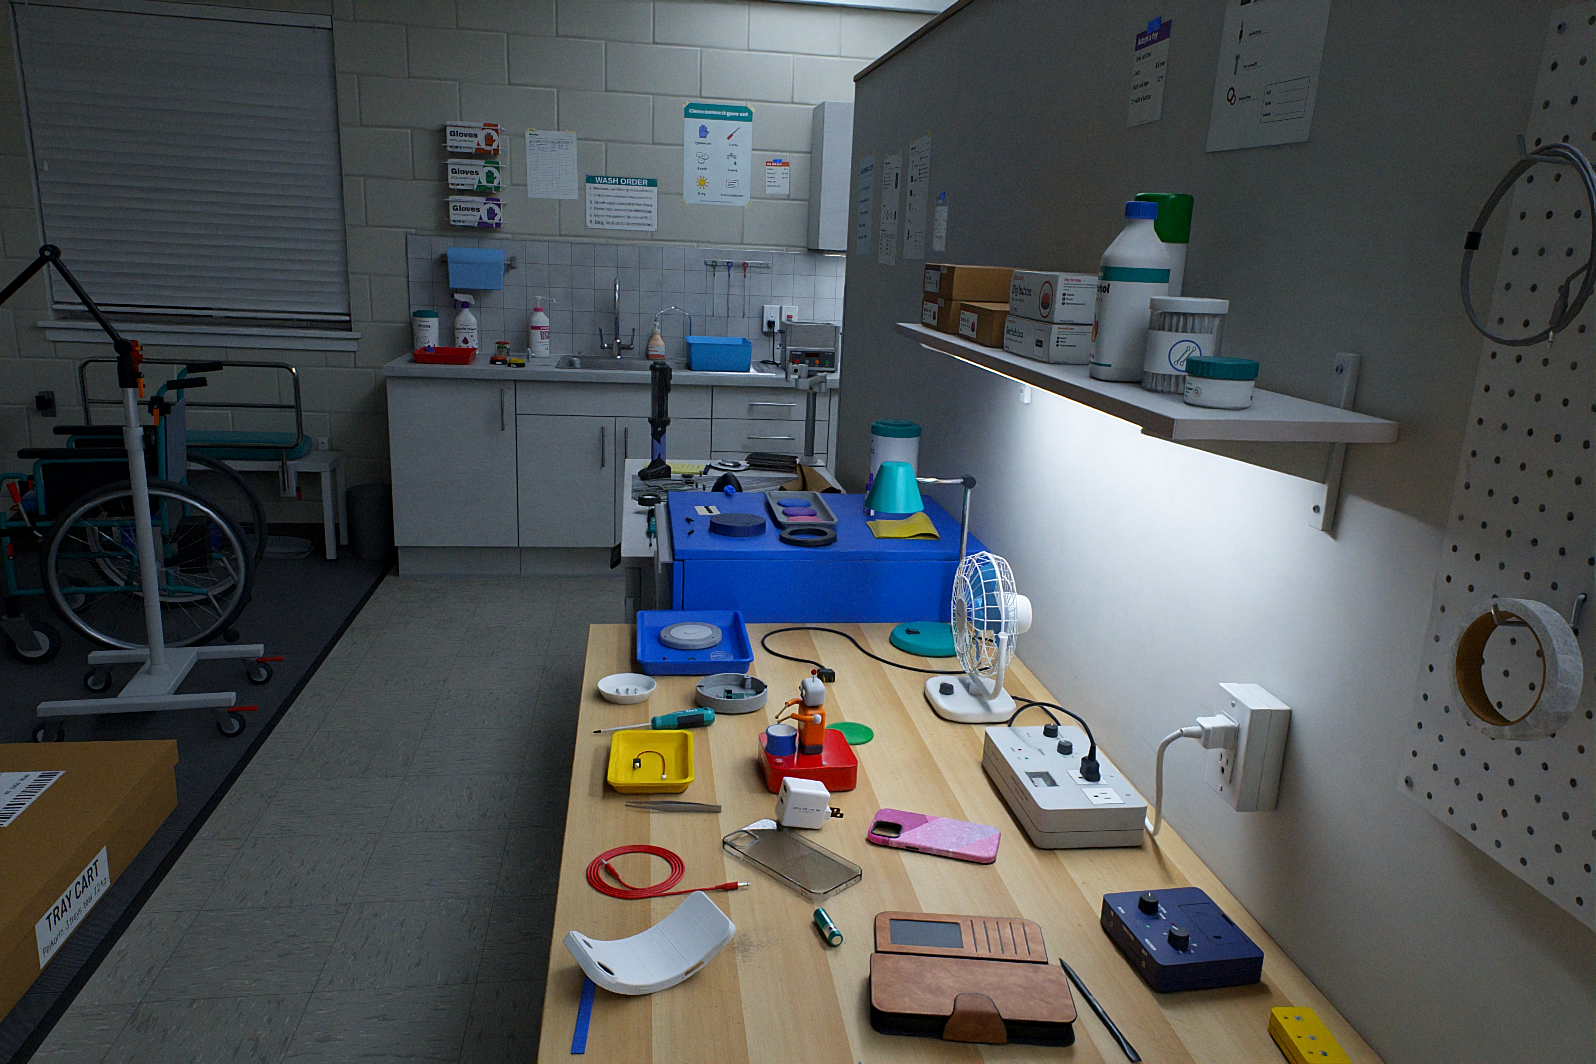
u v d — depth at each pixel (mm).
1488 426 880
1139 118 1540
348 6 4719
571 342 5181
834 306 5307
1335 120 1113
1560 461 813
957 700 1745
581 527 4826
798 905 1228
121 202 4818
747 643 1926
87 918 2429
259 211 4901
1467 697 827
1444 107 966
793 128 5086
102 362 4937
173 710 3448
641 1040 1013
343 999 2207
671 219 5112
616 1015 1044
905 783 1516
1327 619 1118
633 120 4984
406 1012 2178
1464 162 942
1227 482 1306
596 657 1915
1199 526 1369
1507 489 860
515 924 2463
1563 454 810
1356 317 1077
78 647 3908
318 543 5256
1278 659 1201
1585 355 793
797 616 2138
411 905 2516
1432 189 979
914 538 2218
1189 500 1394
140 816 2684
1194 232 1388
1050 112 1871
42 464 3641
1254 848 1247
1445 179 963
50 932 2282
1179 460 1420
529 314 5123
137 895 2513
